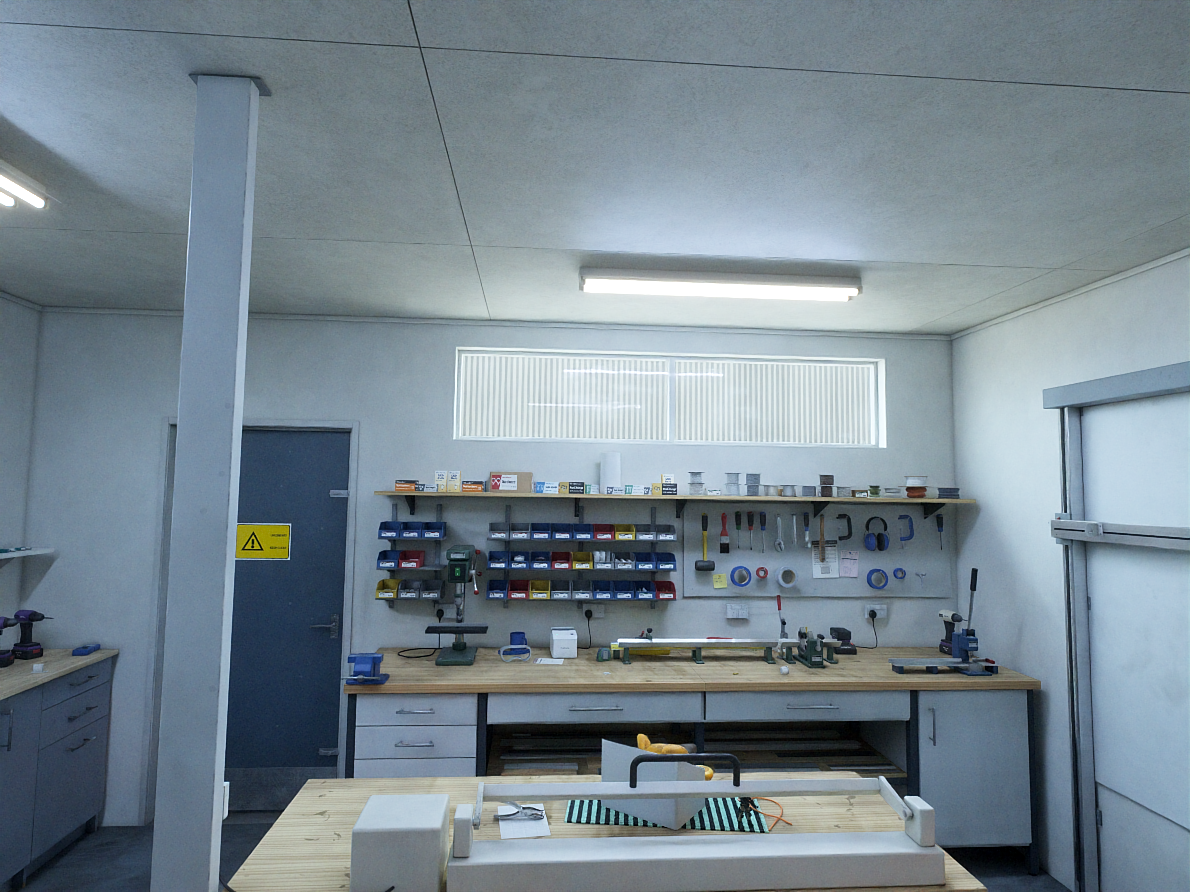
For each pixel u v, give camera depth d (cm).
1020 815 318.3
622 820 182.5
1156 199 215.5
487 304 350.5
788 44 143.5
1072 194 212.8
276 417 372.7
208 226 154.2
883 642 387.9
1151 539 255.6
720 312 359.4
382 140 185.8
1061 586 316.2
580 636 376.0
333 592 378.9
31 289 335.3
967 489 386.2
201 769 145.8
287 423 372.0
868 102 164.4
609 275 290.3
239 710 370.9
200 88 156.3
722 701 312.2
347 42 145.4
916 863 154.7
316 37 143.5
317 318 376.6
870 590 387.7
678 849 154.7
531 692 306.4
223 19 138.4
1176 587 258.2
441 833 149.6
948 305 339.8
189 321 152.3
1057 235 246.5
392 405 377.7
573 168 200.4
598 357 396.6
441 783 204.7
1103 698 290.1
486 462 379.1
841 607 387.6
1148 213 226.2
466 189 215.6
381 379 378.3
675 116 171.8
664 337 391.5
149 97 166.8
